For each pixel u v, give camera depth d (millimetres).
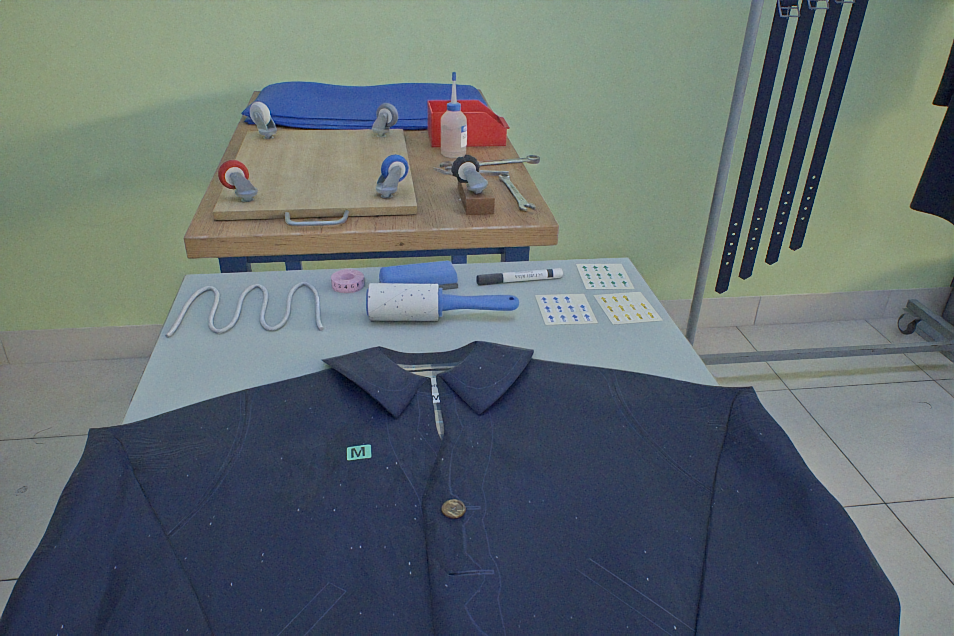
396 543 712
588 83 2148
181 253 2244
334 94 1920
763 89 1864
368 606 650
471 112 1591
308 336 1036
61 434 2066
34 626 606
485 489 772
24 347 2326
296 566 685
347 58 2023
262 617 637
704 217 2425
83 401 2196
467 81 2098
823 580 683
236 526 726
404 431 855
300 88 1904
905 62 2246
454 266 1235
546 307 1122
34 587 628
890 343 2588
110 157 2072
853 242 2553
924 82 2288
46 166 2061
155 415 878
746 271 2139
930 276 2673
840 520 717
